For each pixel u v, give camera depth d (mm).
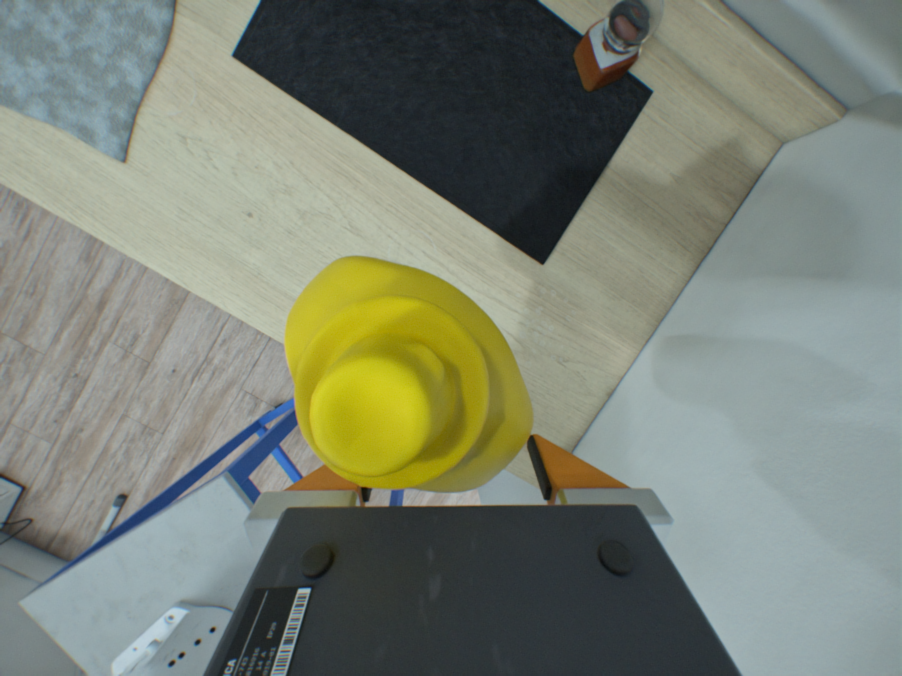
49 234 1282
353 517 75
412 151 461
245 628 56
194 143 447
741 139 491
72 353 1345
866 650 203
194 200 457
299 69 440
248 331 1375
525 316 506
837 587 226
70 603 529
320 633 55
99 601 531
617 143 476
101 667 546
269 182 459
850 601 218
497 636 55
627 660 52
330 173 463
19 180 441
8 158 437
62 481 1410
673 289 514
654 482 386
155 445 1414
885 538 219
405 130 457
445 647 54
